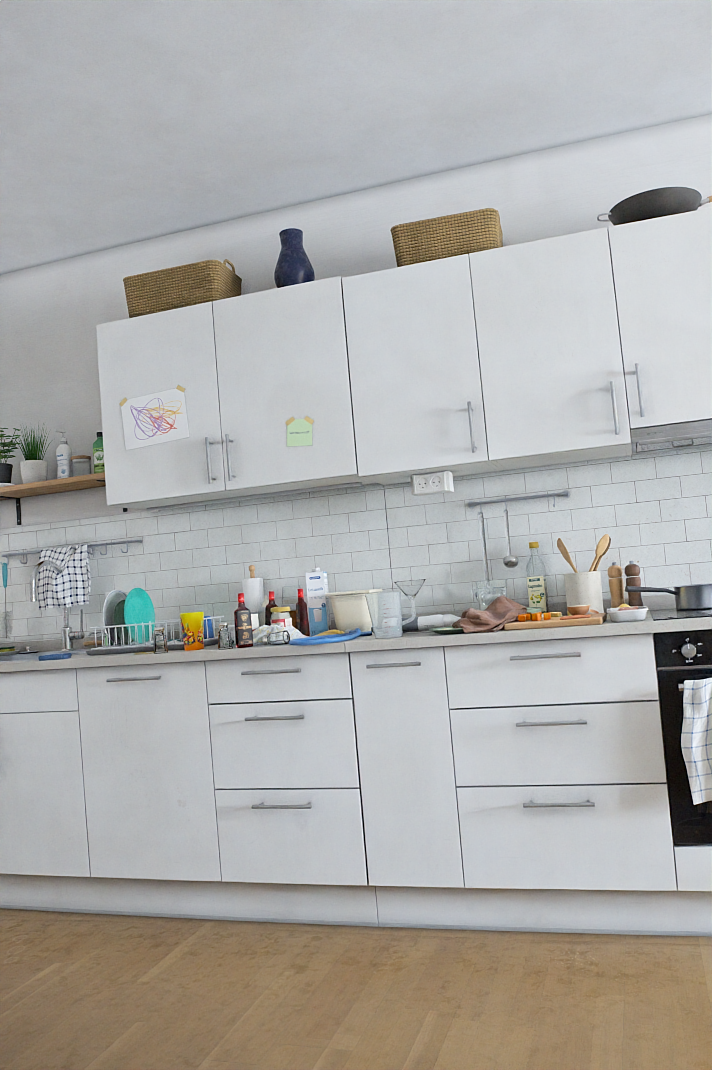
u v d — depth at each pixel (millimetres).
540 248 2775
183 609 3477
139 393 3207
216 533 3445
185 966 2481
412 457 2879
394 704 2609
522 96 2748
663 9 2352
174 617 3488
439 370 2862
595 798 2421
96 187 3113
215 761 2781
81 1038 2094
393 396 2907
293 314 3029
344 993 2234
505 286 2806
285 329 3036
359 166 3131
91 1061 1981
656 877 2363
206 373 3125
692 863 2336
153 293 3251
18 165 2905
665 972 2189
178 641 3004
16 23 2190
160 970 2465
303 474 2995
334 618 3280
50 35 2252
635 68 2633
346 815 2641
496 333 2809
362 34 2369
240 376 3083
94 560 3613
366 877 2615
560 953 2361
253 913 2797
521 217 3129
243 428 3071
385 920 2663
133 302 3273
